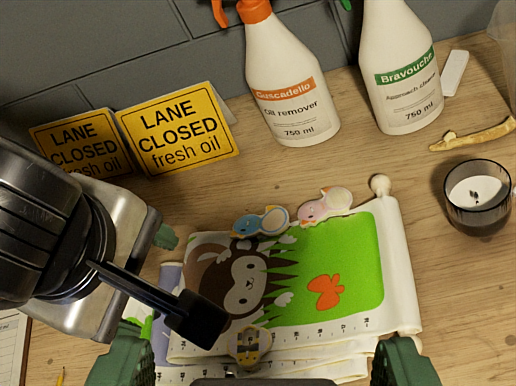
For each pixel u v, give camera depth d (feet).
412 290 1.988
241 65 2.945
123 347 0.608
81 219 1.116
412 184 2.341
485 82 2.541
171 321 1.057
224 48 2.868
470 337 1.872
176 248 2.564
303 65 2.371
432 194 2.278
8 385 2.386
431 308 1.987
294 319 2.108
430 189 2.295
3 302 1.044
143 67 2.947
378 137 2.559
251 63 2.392
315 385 0.406
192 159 2.819
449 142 2.357
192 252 2.418
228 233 2.457
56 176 0.946
